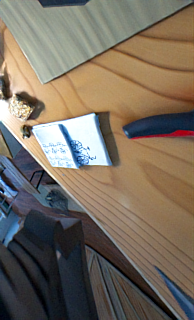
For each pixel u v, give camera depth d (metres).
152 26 0.116
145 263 0.254
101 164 0.224
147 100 0.141
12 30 0.246
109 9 0.125
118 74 0.157
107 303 1.403
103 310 1.401
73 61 0.190
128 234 0.249
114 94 0.171
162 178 0.163
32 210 0.056
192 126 0.110
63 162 0.294
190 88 0.116
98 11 0.134
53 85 0.249
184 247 0.190
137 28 0.116
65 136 0.265
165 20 0.110
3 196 4.369
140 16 0.112
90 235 1.611
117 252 1.358
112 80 0.166
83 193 0.301
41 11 0.188
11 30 0.248
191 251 0.187
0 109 0.423
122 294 1.375
